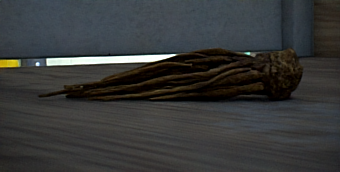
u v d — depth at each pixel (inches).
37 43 40.13
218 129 14.67
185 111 17.94
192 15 48.84
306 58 52.77
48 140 13.17
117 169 10.43
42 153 11.78
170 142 12.95
